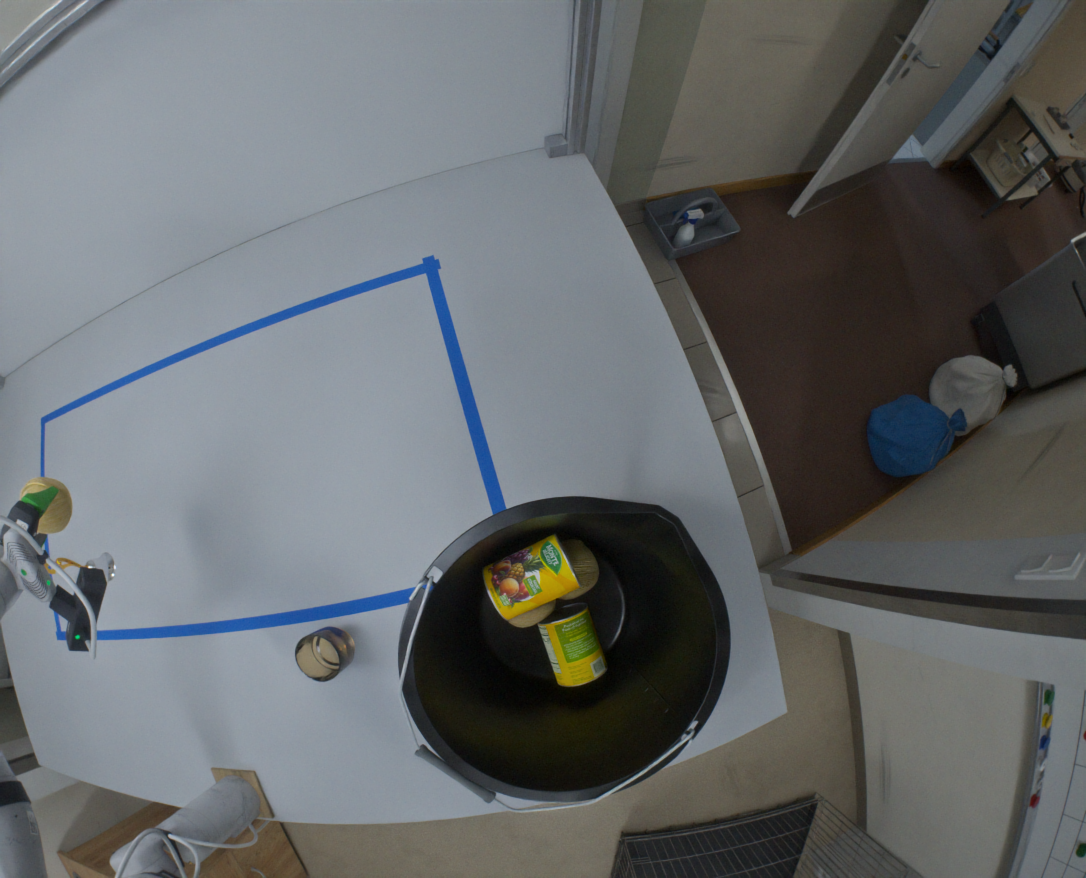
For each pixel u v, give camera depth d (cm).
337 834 116.1
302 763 55.9
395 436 71.3
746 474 146.3
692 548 38.2
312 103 60.8
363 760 55.9
